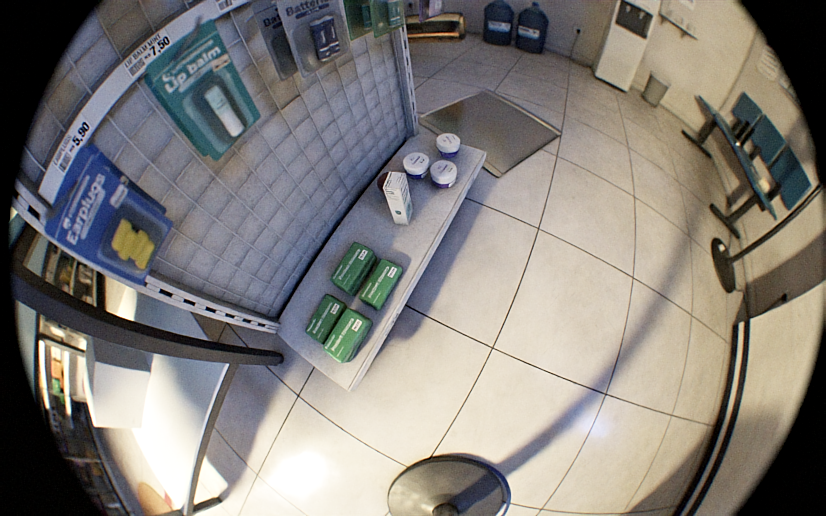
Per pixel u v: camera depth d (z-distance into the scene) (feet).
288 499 1.306
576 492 1.139
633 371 1.573
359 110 1.561
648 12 1.359
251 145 0.957
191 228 0.813
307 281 1.769
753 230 1.300
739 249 1.706
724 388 0.966
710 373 1.196
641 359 1.601
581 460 1.305
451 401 1.745
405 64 1.569
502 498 1.231
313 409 1.772
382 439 1.639
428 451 1.568
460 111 3.238
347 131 1.573
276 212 1.310
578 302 1.961
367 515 1.270
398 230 1.878
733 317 1.338
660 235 2.116
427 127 3.084
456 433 1.620
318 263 1.824
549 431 1.511
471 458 1.503
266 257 1.394
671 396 1.308
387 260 1.699
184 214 0.751
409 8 5.212
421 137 2.325
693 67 1.781
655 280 1.905
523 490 1.279
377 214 1.960
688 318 1.618
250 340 2.079
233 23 0.457
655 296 1.833
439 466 1.436
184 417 1.047
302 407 1.781
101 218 0.192
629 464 1.114
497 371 1.811
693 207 2.221
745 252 1.165
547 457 1.399
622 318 1.819
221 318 1.073
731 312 1.385
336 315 1.559
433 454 1.552
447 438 1.607
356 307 1.653
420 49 4.736
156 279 0.623
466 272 2.201
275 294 1.599
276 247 1.450
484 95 3.430
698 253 1.909
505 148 2.824
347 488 1.416
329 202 1.779
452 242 2.339
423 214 1.918
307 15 0.440
